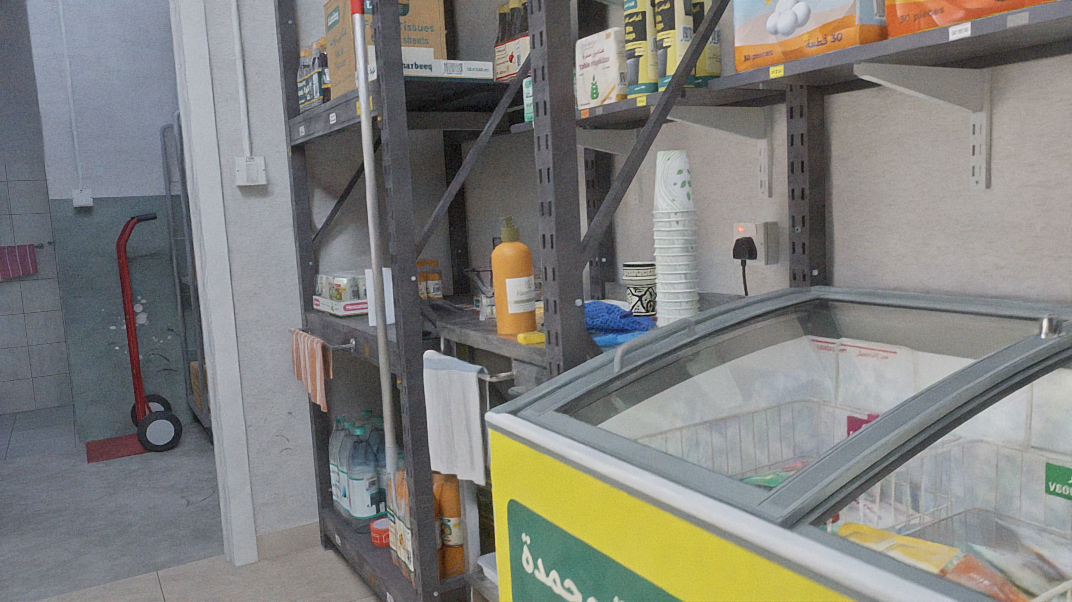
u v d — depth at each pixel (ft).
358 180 8.935
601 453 3.108
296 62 8.338
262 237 8.467
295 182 8.419
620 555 2.969
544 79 4.098
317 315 8.132
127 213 13.944
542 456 3.404
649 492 2.753
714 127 5.109
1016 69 3.946
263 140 8.402
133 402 14.203
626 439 3.203
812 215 4.916
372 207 5.901
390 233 6.098
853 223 4.853
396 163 5.919
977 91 4.039
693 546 2.597
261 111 8.372
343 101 6.700
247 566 8.545
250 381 8.511
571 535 3.263
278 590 7.960
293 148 8.385
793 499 2.482
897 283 4.636
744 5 4.166
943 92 3.904
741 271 5.703
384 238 9.133
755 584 2.367
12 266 15.933
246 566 8.547
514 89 6.410
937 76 3.873
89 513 10.372
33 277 16.321
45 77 13.207
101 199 13.732
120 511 10.385
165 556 8.912
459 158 9.327
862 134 4.735
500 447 3.744
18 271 15.961
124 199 13.905
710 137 5.833
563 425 3.511
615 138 6.429
